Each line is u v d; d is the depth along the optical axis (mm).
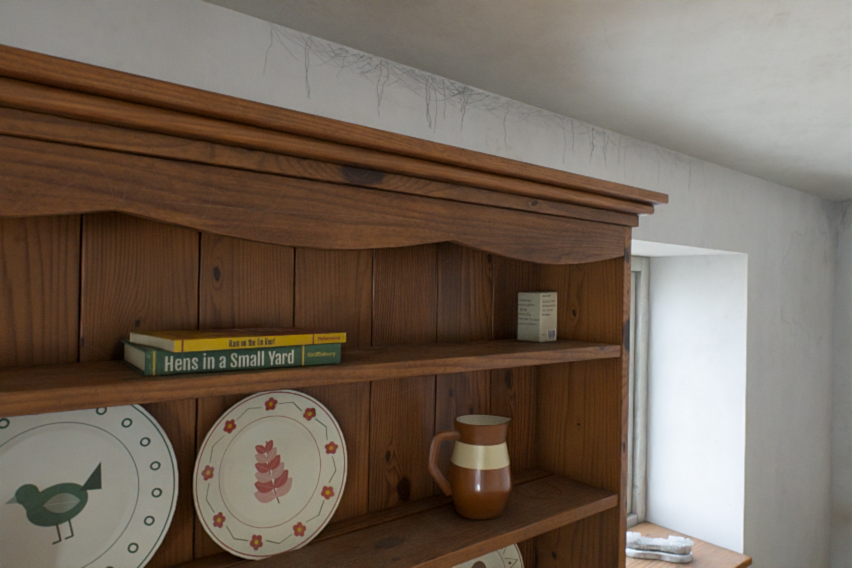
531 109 1165
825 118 1214
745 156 1556
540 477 1073
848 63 927
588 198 878
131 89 471
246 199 576
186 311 717
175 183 534
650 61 934
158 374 557
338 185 641
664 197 983
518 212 823
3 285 602
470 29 831
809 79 998
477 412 1027
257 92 809
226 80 782
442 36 856
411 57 935
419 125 988
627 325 996
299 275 811
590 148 1287
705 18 785
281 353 629
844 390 2249
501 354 810
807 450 2114
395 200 689
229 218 566
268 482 767
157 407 697
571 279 1072
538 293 1007
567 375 1076
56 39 661
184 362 571
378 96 935
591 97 1110
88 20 681
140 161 516
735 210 1735
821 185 1939
